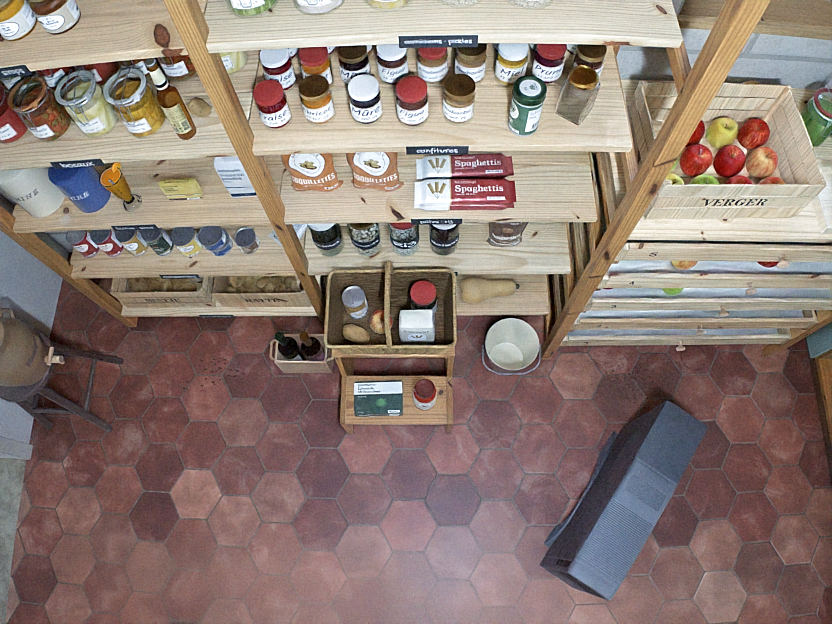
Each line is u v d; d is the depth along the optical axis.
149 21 1.040
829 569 1.992
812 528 2.051
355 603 2.033
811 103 1.399
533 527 2.107
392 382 2.048
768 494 2.107
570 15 1.003
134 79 1.385
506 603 2.016
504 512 2.130
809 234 1.365
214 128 1.335
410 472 2.194
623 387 2.280
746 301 1.757
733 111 1.439
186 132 1.299
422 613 2.014
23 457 2.199
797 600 1.961
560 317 1.971
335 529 2.128
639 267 1.678
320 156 1.476
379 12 1.018
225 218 1.616
